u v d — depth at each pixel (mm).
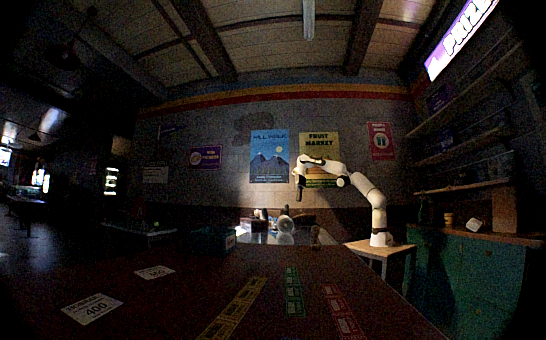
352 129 1876
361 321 164
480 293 529
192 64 2022
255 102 2129
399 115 1802
